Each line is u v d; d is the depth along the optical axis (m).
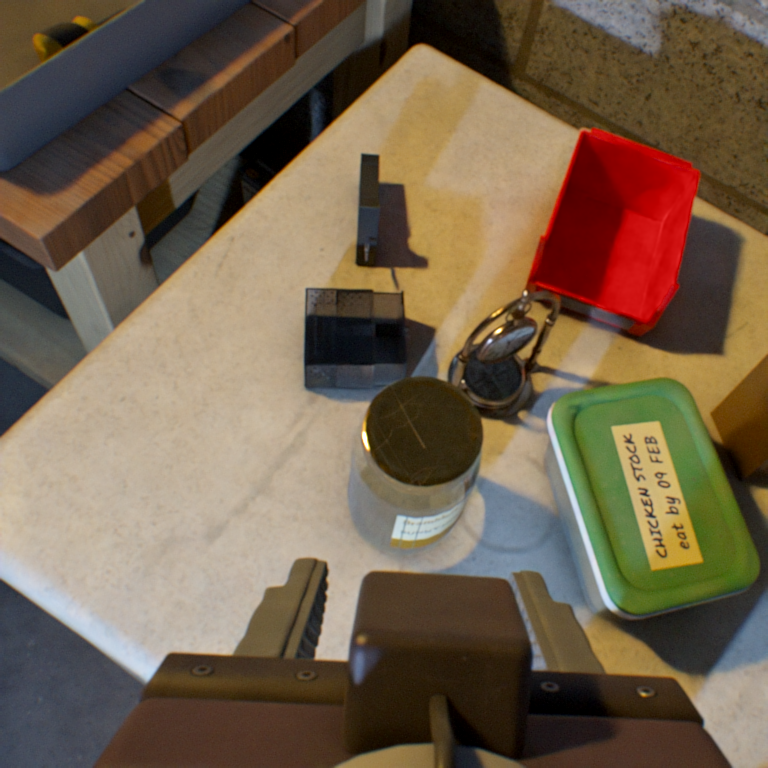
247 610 0.538
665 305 0.649
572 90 1.060
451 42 1.108
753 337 0.720
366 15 0.998
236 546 0.557
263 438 0.597
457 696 0.140
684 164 0.701
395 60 1.085
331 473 0.593
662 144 1.048
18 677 1.239
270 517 0.570
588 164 0.728
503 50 1.072
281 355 0.632
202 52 0.731
